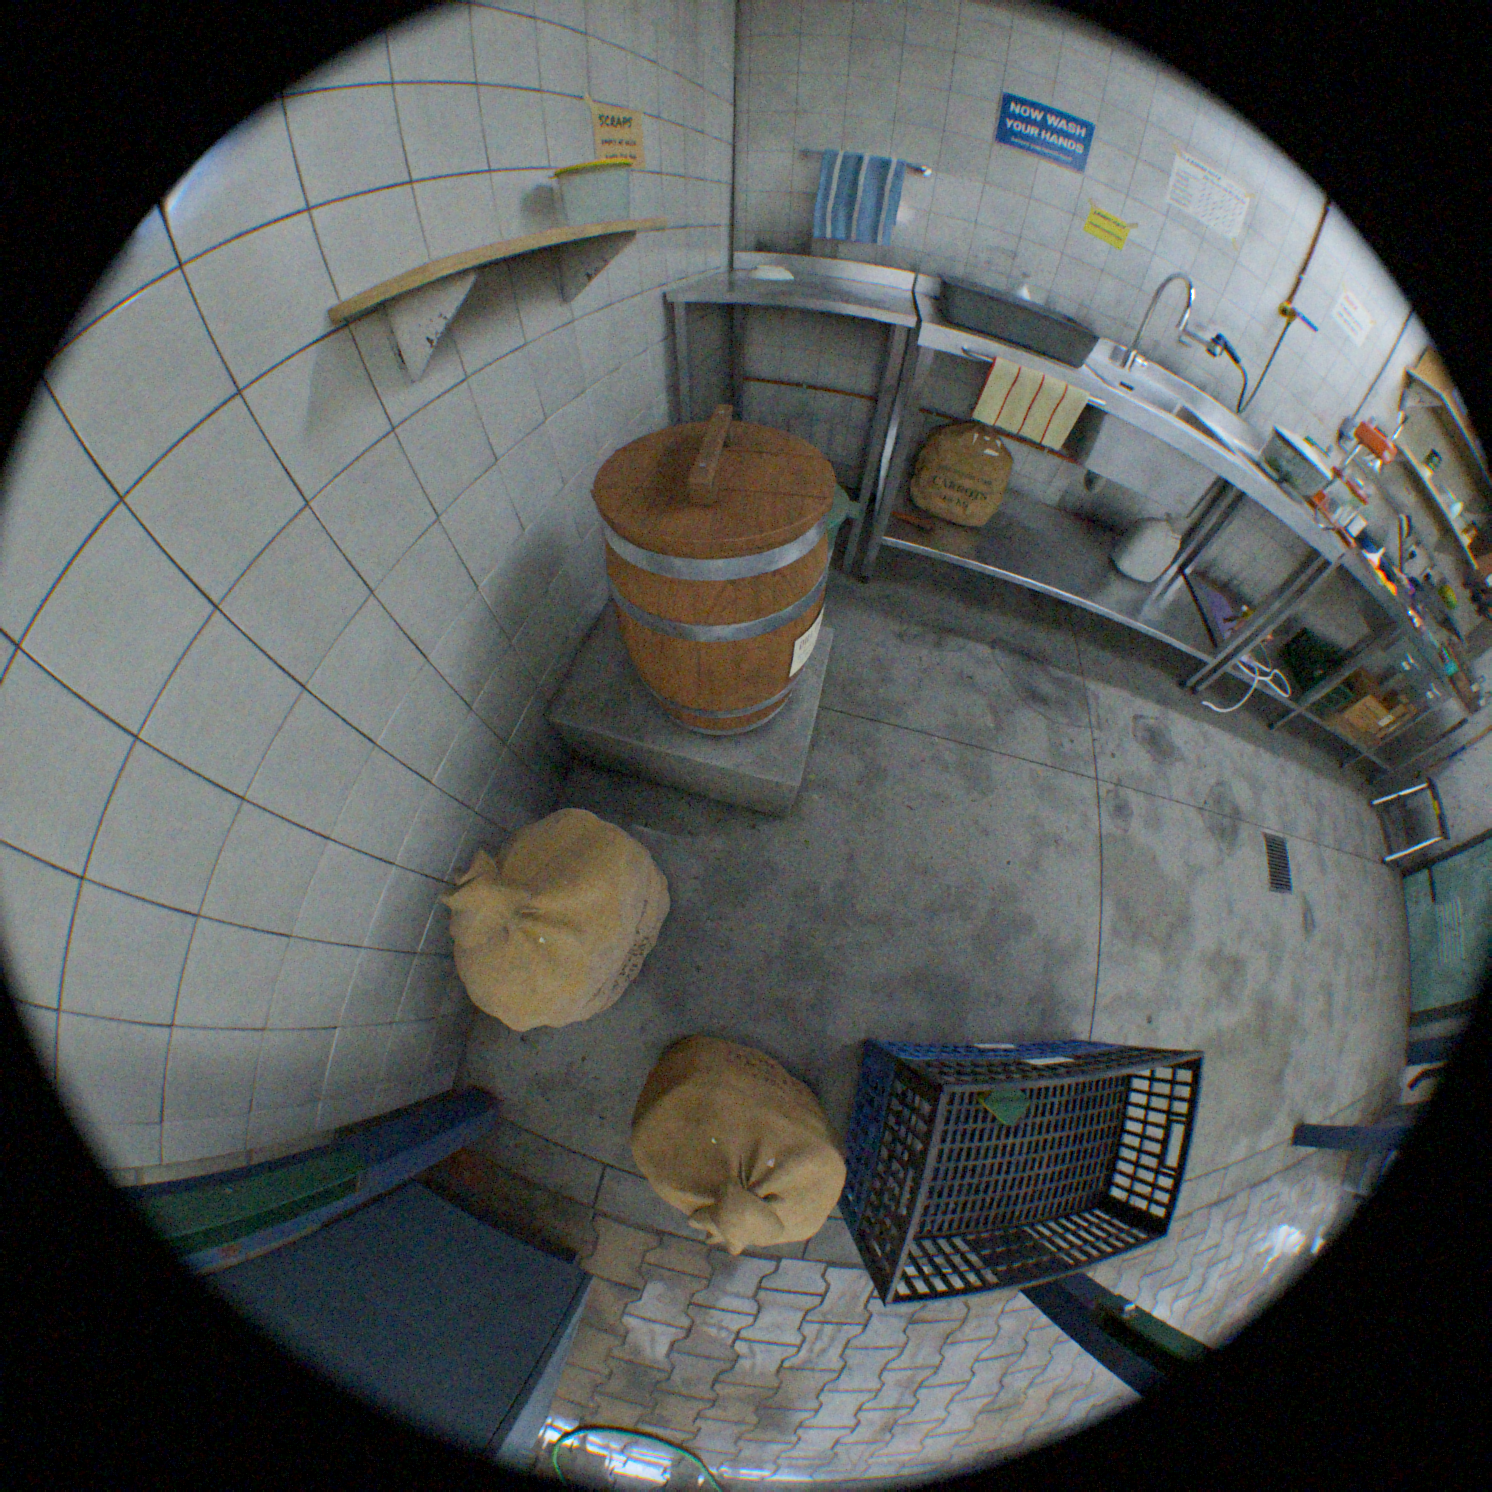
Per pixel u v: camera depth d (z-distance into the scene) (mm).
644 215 593
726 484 546
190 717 233
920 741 1221
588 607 1050
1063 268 759
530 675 882
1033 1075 513
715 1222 324
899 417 1423
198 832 246
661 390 1027
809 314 1205
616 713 970
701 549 498
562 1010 563
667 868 1042
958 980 908
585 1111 747
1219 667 1190
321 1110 358
